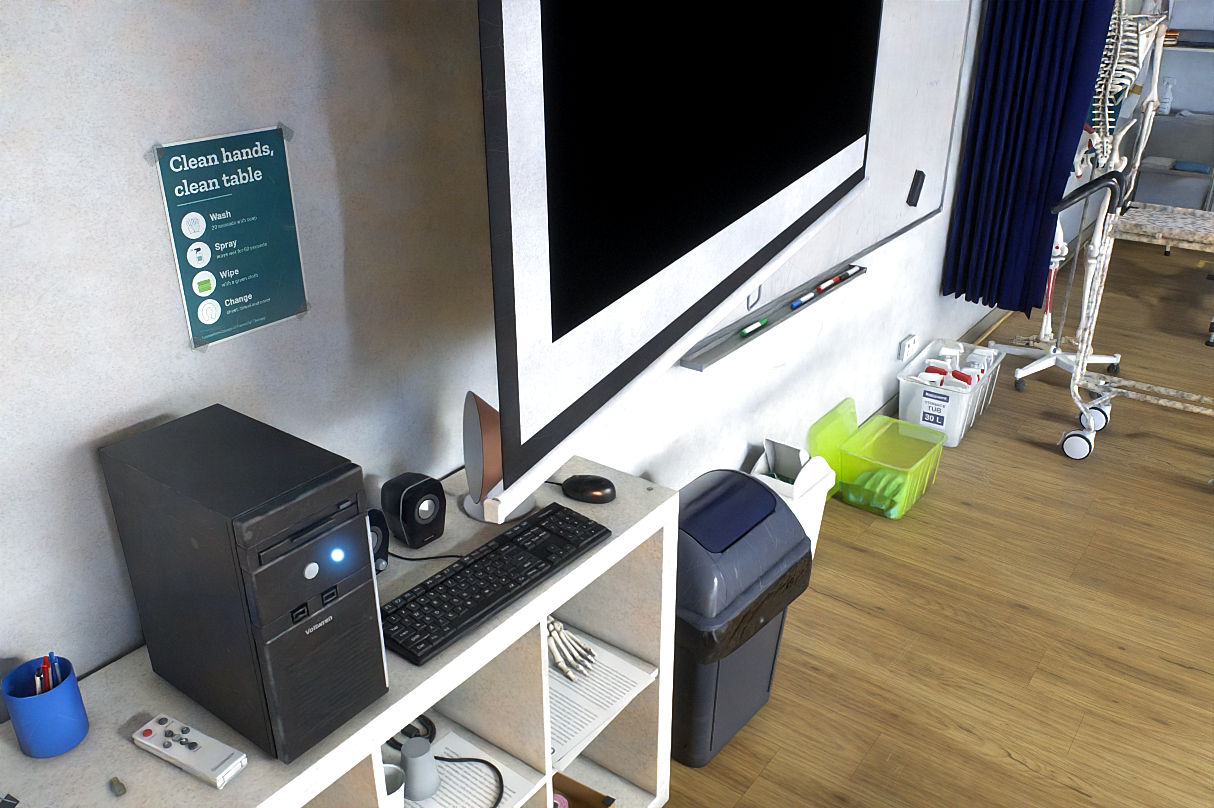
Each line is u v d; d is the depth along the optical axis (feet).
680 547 7.029
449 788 5.567
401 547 5.514
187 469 3.890
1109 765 7.827
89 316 4.194
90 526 4.439
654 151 4.896
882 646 9.146
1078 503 11.484
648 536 5.904
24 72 3.753
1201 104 21.474
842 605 9.710
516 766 5.722
